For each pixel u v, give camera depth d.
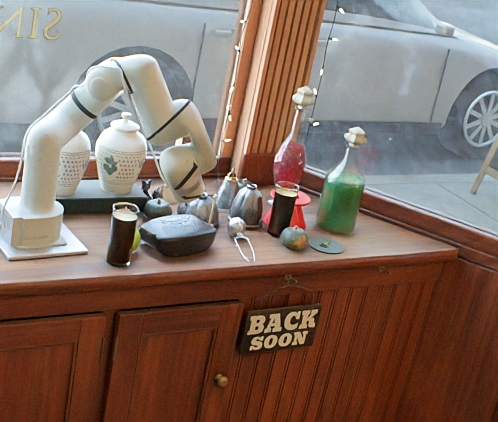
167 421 2.458
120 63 2.054
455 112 6.756
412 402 2.911
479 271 2.710
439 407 2.872
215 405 2.507
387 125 6.464
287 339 2.525
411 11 6.367
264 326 2.465
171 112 2.076
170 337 2.347
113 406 2.338
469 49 6.612
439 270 2.751
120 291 2.227
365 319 2.686
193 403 2.477
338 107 6.196
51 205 2.209
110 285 2.165
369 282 2.626
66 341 2.189
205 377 2.452
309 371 2.662
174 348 2.368
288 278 2.466
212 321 2.382
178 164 2.094
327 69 6.023
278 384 2.622
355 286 2.605
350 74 6.128
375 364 2.789
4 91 5.132
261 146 2.839
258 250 2.447
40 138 2.125
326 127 6.211
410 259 2.620
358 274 2.592
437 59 6.452
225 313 2.392
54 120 2.179
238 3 5.606
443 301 2.784
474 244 2.703
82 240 2.304
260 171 2.863
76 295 2.172
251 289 2.424
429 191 6.134
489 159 6.197
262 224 2.611
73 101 2.228
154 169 2.763
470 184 6.436
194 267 2.285
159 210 2.465
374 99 6.313
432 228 2.751
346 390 2.773
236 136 2.855
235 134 2.852
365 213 2.839
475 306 2.740
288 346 2.538
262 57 2.724
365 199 2.828
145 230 2.313
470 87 6.742
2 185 2.518
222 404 2.548
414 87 6.438
